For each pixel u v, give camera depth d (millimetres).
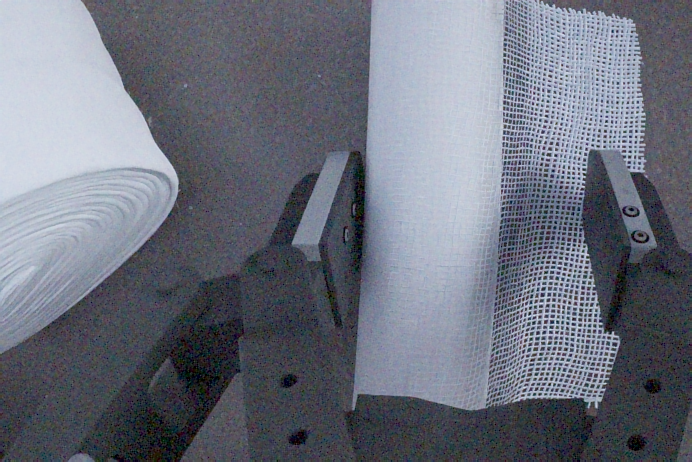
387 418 72
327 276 108
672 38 129
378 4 123
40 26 107
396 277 119
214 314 98
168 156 165
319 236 106
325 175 123
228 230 161
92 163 101
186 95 163
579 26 132
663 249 88
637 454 55
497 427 68
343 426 65
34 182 91
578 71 132
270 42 156
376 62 123
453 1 114
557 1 136
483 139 117
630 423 58
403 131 117
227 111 160
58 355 179
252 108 158
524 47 139
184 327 94
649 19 130
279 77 156
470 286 118
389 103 119
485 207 119
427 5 114
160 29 165
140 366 84
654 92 131
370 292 124
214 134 161
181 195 164
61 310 173
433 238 116
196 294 96
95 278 167
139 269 169
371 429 71
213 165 161
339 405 68
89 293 174
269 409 68
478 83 116
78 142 100
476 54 116
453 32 114
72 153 98
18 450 69
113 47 170
